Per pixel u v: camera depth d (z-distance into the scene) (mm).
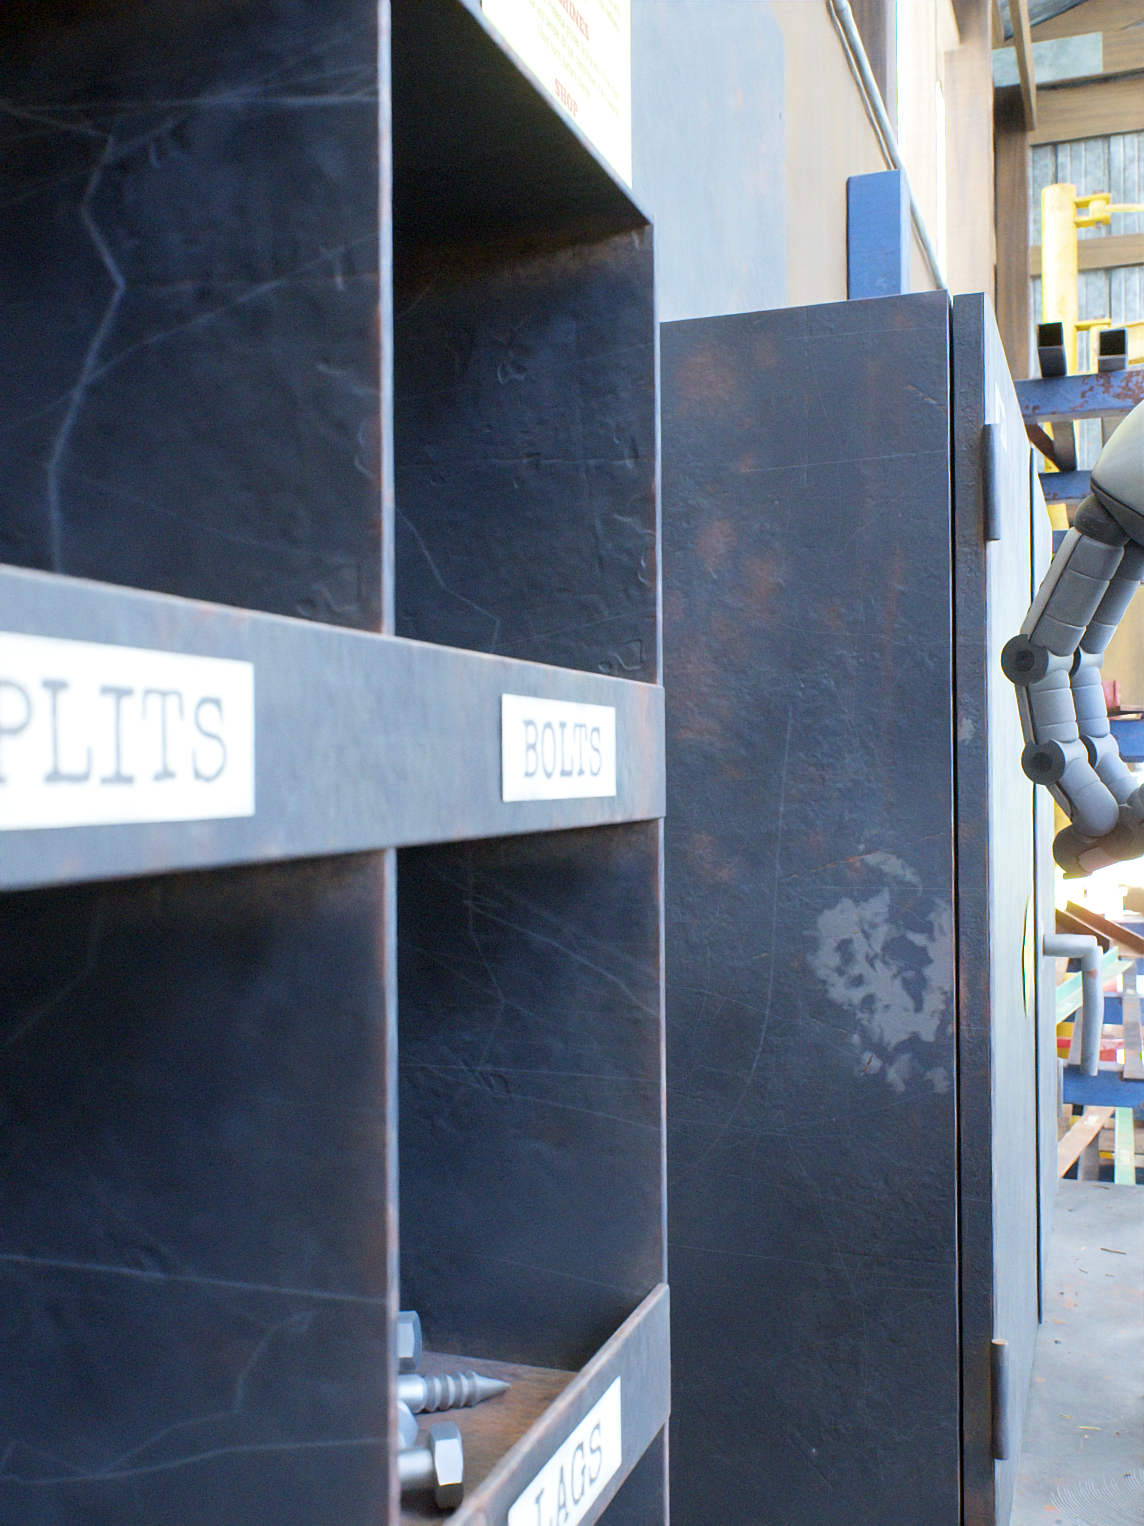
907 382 786
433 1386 326
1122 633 6614
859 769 794
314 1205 223
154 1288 232
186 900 231
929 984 781
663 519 832
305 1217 223
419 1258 371
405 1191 372
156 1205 232
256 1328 226
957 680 779
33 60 241
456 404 368
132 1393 234
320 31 223
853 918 795
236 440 228
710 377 823
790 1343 806
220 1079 228
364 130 220
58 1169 239
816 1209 801
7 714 141
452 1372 350
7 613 142
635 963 352
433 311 370
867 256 2047
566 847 358
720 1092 820
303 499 224
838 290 1998
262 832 184
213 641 174
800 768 805
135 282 234
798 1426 805
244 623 181
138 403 234
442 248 365
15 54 242
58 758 148
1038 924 1132
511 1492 257
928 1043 781
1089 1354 1095
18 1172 241
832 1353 798
